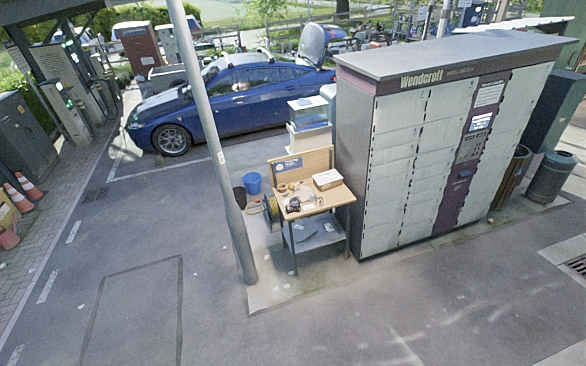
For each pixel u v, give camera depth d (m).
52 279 3.188
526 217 3.371
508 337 2.312
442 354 2.250
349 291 2.767
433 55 2.037
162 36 10.435
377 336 2.402
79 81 6.331
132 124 5.084
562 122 3.174
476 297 2.612
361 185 2.439
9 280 3.229
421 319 2.489
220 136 5.449
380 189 2.422
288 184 2.711
